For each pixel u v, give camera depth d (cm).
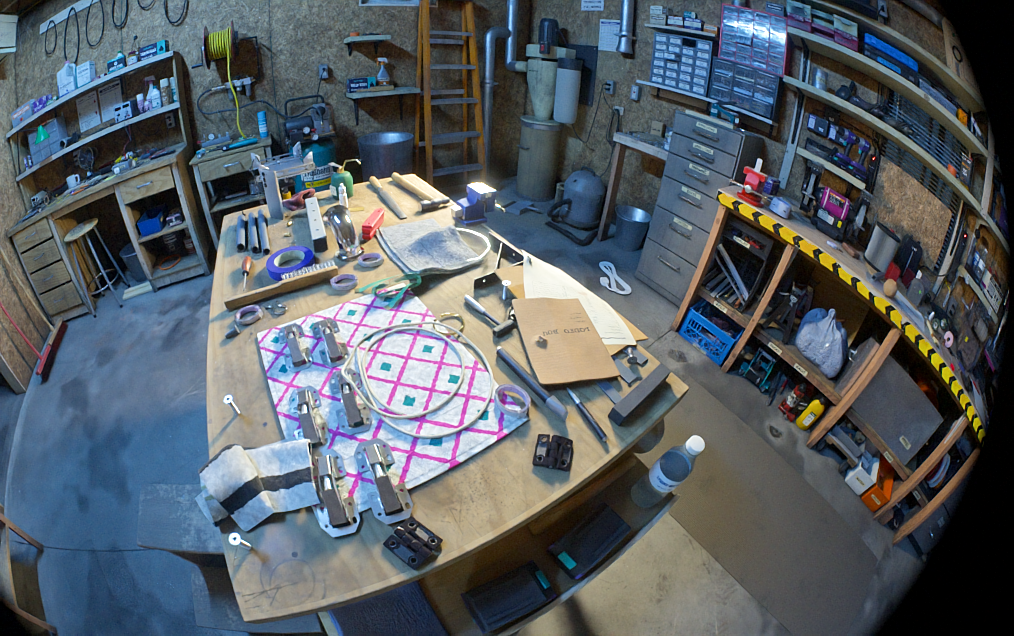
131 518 71.9
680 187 170.2
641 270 212.0
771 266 165.3
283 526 32.2
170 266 198.8
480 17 266.8
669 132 200.9
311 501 34.5
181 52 167.9
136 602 42.8
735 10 122.7
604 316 66.2
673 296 193.8
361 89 236.1
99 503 69.4
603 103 256.6
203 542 45.8
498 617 32.3
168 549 41.1
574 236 257.0
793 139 128.0
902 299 56.1
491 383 52.6
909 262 62.2
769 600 44.6
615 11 208.0
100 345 144.3
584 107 276.0
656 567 75.4
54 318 144.4
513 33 271.1
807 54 96.2
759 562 61.2
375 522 34.5
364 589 27.1
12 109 80.5
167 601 50.4
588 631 60.9
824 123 103.5
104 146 163.8
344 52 234.1
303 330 61.7
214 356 54.7
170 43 158.9
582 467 40.7
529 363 57.1
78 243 157.0
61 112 124.0
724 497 90.9
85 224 150.0
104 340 148.5
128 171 149.4
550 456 41.6
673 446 115.9
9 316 84.2
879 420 59.4
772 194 137.6
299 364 54.8
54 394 102.9
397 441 44.2
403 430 45.3
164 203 201.5
